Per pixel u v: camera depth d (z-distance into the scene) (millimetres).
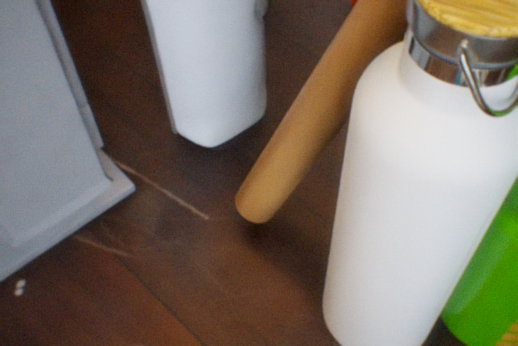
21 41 325
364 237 273
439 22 183
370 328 339
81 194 438
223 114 456
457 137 210
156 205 451
